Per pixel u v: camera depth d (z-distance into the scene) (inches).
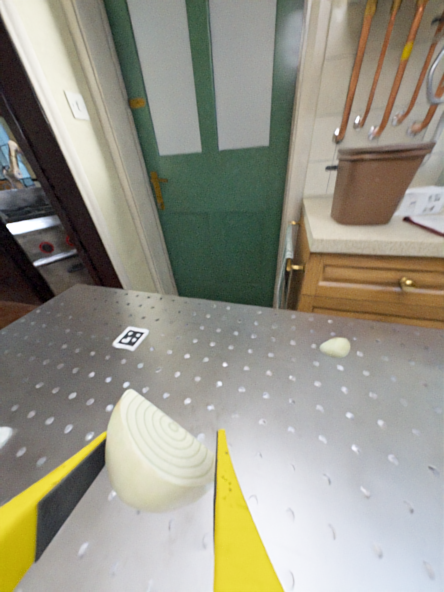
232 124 40.17
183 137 43.71
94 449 3.74
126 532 10.13
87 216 39.20
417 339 18.76
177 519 10.38
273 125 38.16
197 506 10.72
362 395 14.90
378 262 20.23
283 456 12.23
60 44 31.29
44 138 32.26
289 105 35.98
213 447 12.85
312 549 9.32
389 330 19.89
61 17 31.05
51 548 9.87
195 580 8.85
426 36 24.22
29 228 48.09
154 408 4.55
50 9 29.61
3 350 21.18
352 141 31.37
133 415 3.95
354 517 10.04
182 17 33.57
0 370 19.04
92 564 9.39
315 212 27.66
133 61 38.02
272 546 9.47
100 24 34.76
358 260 20.63
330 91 28.88
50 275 55.64
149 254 55.47
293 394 15.30
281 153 40.36
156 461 3.35
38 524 2.59
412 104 25.56
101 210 41.38
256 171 43.35
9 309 76.60
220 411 14.64
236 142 41.74
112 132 39.85
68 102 33.15
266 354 18.50
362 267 21.08
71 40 32.72
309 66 27.85
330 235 20.02
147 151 46.73
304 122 31.28
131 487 3.17
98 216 40.17
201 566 9.14
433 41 22.30
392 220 22.58
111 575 9.14
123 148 42.31
